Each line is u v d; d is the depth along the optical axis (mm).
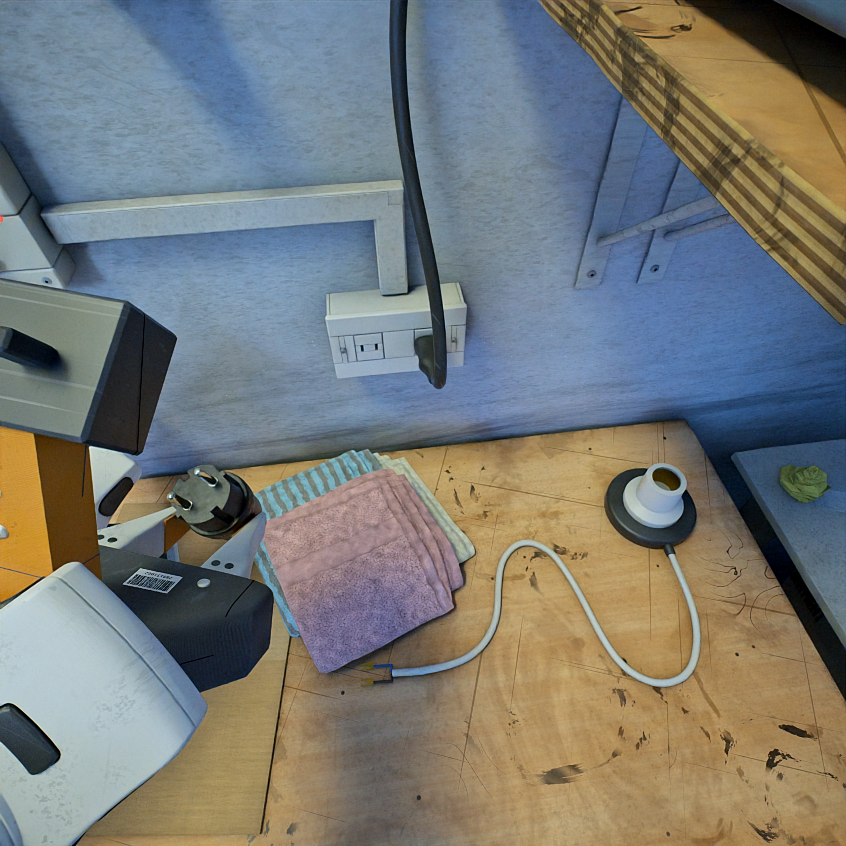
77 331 166
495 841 418
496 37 338
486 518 595
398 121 331
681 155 133
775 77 130
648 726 467
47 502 176
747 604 533
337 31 325
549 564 560
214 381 534
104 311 167
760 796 435
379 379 563
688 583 547
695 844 416
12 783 147
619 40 158
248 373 532
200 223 391
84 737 148
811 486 602
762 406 695
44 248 379
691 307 542
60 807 150
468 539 570
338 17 320
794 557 591
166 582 246
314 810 431
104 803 152
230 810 428
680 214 335
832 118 115
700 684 487
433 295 382
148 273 433
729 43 146
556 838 419
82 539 197
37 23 304
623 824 424
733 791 437
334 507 540
